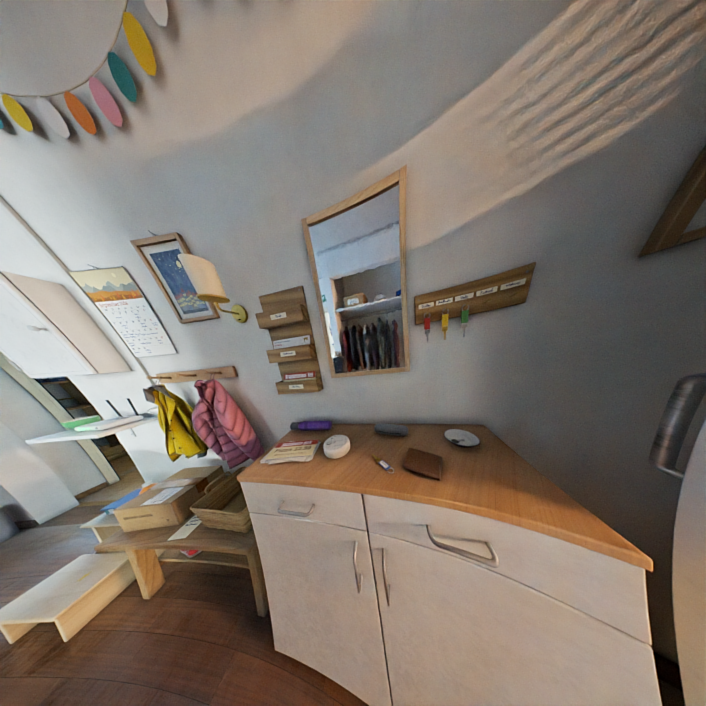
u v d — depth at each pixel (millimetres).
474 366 644
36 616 1071
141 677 909
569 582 387
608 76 471
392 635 586
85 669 993
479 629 482
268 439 1061
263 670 811
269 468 610
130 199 819
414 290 623
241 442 909
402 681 613
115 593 1173
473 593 461
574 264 526
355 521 515
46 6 716
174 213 787
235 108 638
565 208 508
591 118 481
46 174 876
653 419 589
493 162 514
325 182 612
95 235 912
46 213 934
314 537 586
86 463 2111
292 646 757
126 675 930
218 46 618
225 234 754
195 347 987
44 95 775
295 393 903
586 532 358
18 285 978
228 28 604
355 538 534
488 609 460
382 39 526
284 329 802
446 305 598
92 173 827
